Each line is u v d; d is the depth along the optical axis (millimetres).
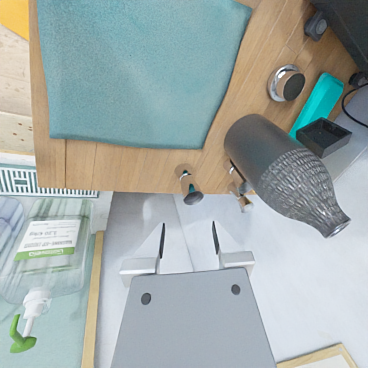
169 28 212
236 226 800
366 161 425
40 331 569
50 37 173
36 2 157
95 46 194
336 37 320
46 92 205
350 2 206
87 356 556
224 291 104
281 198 241
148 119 277
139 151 312
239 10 228
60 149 254
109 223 1063
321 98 378
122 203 1230
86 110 232
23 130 799
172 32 216
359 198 426
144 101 257
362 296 384
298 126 420
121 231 1056
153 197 1412
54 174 274
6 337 522
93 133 255
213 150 381
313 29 266
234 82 300
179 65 245
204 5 210
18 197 644
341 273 429
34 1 156
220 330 85
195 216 1139
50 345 554
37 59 183
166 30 212
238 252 137
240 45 264
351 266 414
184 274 111
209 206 1018
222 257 133
